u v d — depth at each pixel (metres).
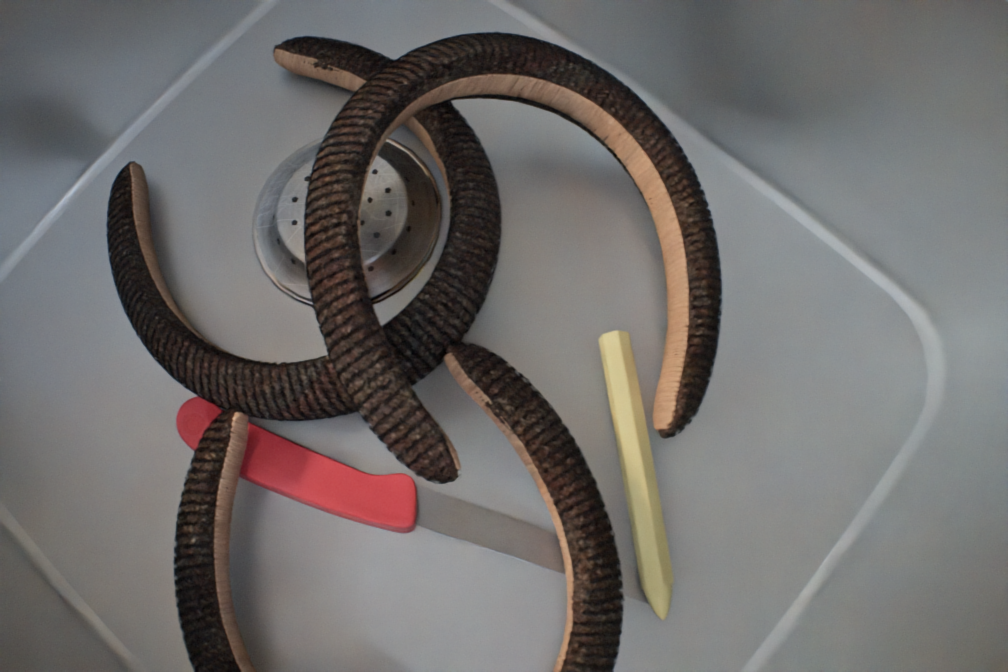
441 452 0.316
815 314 0.392
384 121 0.334
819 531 0.364
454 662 0.350
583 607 0.320
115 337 0.389
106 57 0.375
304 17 0.438
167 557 0.361
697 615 0.355
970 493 0.283
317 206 0.323
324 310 0.318
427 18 0.437
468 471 0.373
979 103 0.279
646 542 0.349
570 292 0.395
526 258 0.399
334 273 0.314
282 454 0.361
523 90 0.375
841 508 0.367
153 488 0.369
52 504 0.367
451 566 0.361
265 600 0.356
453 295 0.354
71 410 0.379
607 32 0.405
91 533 0.363
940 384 0.380
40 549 0.361
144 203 0.390
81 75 0.369
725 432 0.377
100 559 0.360
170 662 0.348
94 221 0.406
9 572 0.328
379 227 0.391
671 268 0.379
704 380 0.360
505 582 0.359
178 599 0.325
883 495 0.366
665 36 0.378
